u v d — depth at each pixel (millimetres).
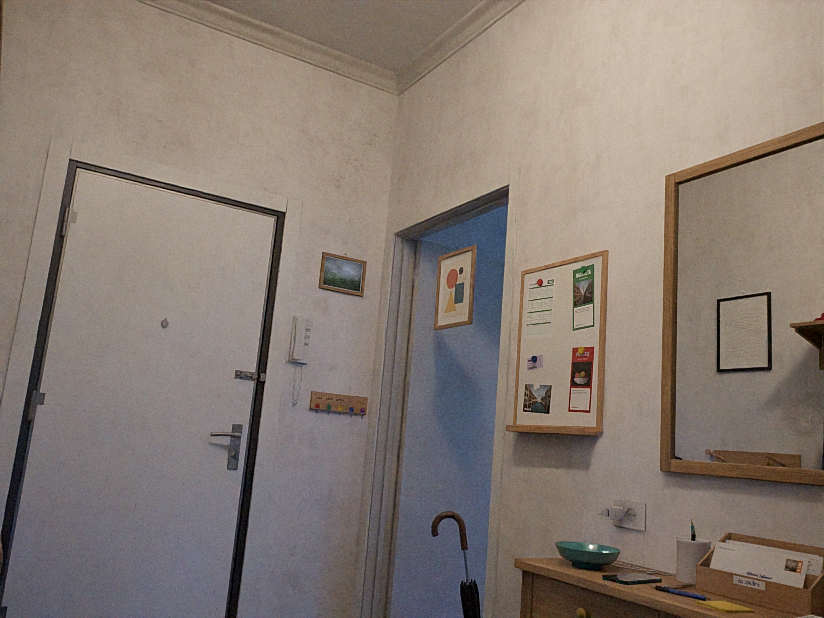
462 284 2981
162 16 3221
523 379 2525
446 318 3049
